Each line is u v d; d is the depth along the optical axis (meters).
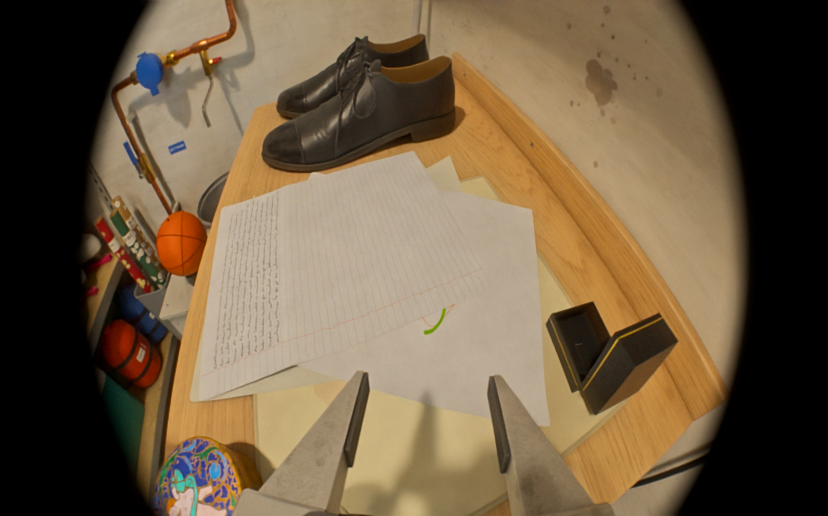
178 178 0.831
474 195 0.316
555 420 0.176
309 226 0.288
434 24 0.663
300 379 0.195
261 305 0.229
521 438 0.081
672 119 0.170
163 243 0.695
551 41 0.293
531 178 0.348
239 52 0.679
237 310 0.227
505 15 0.369
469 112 0.460
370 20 0.748
